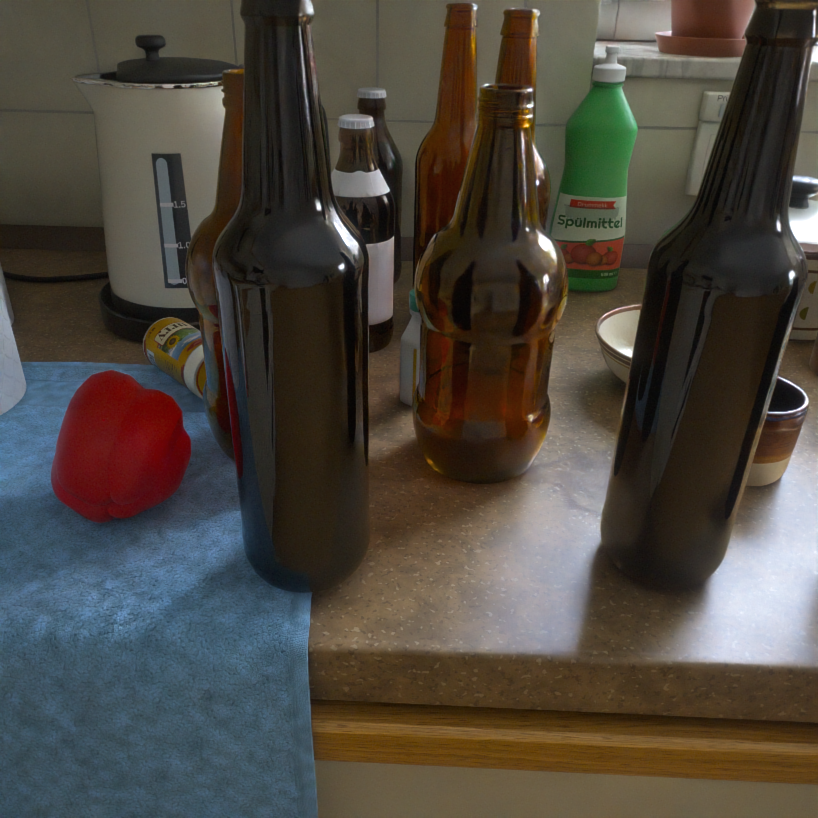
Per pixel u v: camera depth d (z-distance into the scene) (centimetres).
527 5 76.9
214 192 63.7
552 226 79.0
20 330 69.6
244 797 41.2
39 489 48.0
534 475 51.1
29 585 40.4
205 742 39.4
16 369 56.8
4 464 50.3
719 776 39.8
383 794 46.7
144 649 37.6
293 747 39.4
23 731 39.7
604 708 39.1
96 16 79.0
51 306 74.6
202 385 55.9
